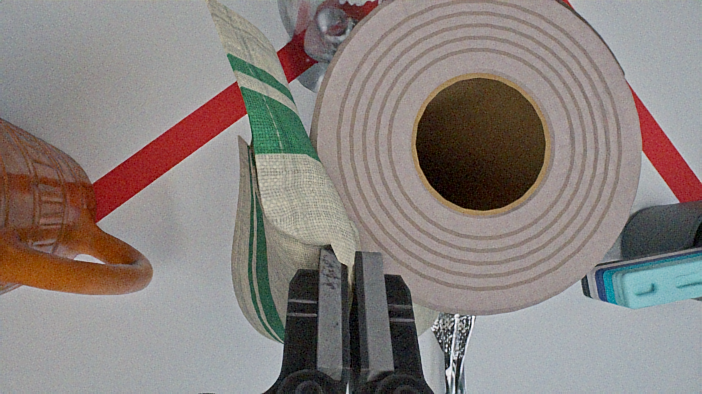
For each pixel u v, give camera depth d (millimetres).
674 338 406
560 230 156
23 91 369
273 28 387
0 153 233
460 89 170
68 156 356
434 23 155
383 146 152
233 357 375
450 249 153
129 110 375
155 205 374
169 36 379
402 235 152
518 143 176
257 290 220
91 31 375
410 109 153
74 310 366
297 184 127
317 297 122
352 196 151
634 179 159
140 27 378
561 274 155
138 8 378
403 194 152
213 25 383
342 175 150
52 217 285
